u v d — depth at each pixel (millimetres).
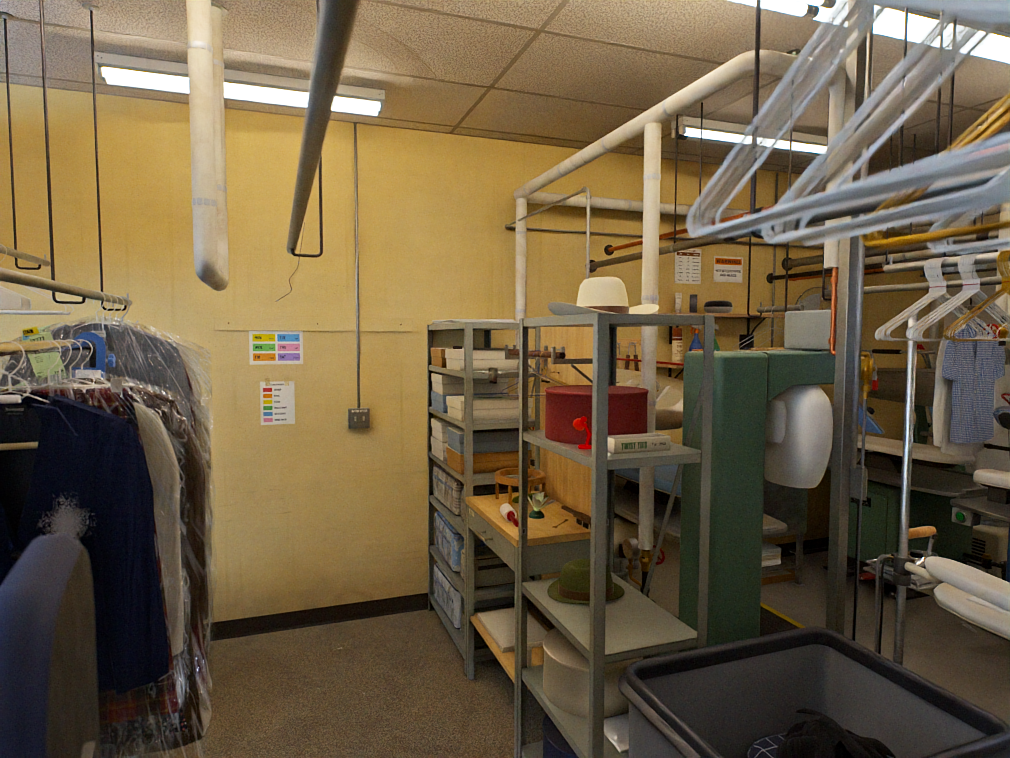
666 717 1551
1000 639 3515
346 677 3108
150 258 3267
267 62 2781
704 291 4443
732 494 2196
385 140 3634
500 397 3310
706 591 1966
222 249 2355
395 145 3655
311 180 956
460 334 3857
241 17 2388
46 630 491
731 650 1883
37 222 3092
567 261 4070
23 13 2362
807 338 2407
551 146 3984
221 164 2338
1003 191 422
